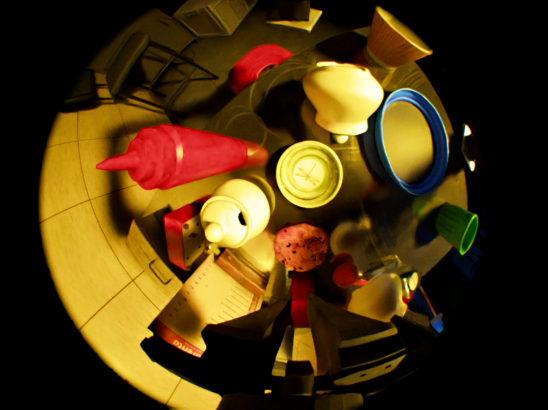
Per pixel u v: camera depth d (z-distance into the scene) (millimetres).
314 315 78
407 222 208
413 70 111
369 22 377
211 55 792
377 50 106
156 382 108
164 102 960
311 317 85
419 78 112
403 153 176
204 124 982
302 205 221
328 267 268
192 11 335
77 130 224
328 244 255
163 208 315
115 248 297
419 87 122
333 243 252
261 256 290
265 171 242
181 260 239
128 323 198
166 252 301
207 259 276
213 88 886
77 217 202
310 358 612
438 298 644
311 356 632
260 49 398
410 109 147
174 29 460
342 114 130
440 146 136
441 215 166
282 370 155
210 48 768
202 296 209
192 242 258
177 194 293
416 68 104
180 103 964
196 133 118
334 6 388
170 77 901
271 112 213
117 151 433
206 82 878
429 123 138
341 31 527
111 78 302
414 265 223
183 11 318
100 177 327
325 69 106
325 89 112
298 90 193
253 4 498
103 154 359
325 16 485
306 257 243
